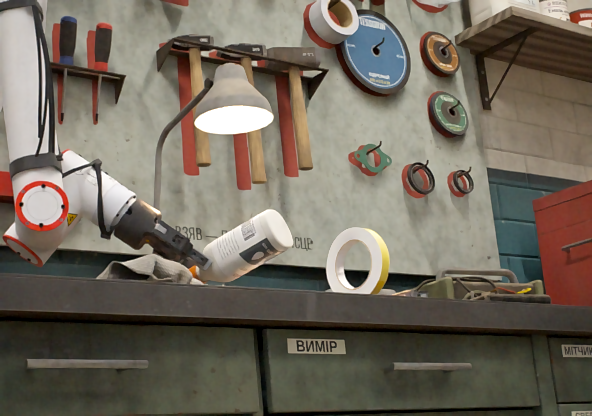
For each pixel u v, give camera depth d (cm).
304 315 163.9
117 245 226.1
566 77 338.3
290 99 264.5
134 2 244.7
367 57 281.0
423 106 291.7
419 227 279.0
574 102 337.9
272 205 252.8
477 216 292.9
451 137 294.9
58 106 226.3
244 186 249.4
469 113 301.9
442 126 290.2
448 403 183.4
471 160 297.3
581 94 340.7
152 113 239.8
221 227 242.7
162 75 244.0
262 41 264.1
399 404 177.0
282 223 182.8
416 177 283.1
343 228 263.8
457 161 293.9
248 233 179.6
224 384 158.5
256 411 160.6
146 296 148.8
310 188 260.9
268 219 178.8
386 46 286.2
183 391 154.2
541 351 200.3
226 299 156.4
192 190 240.7
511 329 192.4
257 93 208.3
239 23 261.3
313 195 260.9
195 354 156.9
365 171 272.9
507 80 321.0
